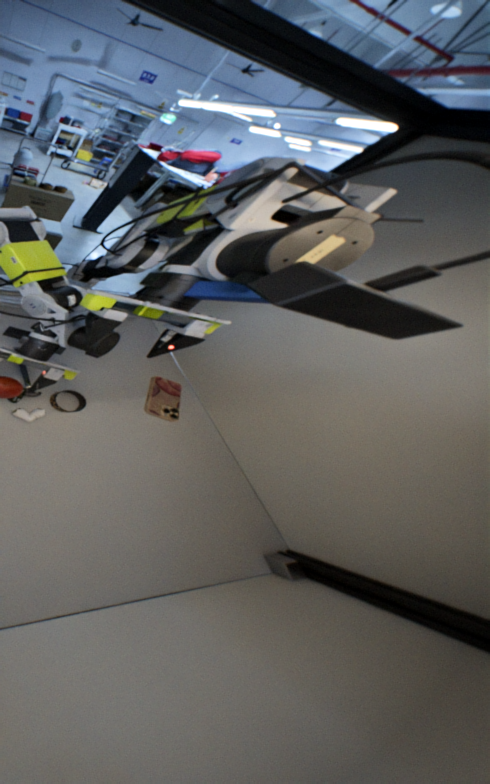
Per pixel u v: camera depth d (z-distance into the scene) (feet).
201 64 23.335
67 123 20.350
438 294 1.047
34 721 0.609
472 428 0.923
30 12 20.494
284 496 1.352
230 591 1.071
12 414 1.461
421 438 1.014
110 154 25.551
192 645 0.814
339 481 1.187
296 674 0.719
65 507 1.190
